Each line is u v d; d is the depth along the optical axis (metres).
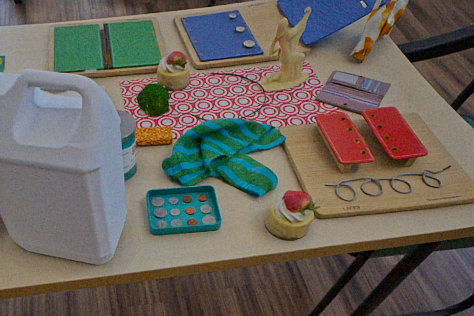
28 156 0.479
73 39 1.008
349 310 1.452
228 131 0.810
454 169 0.740
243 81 0.923
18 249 0.682
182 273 0.677
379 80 0.914
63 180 0.496
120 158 0.566
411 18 2.428
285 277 1.532
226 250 0.672
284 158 0.787
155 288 1.518
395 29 2.399
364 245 0.687
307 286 1.509
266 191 0.724
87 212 0.537
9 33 1.062
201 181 0.759
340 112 0.793
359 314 1.098
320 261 1.568
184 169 0.740
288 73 0.894
